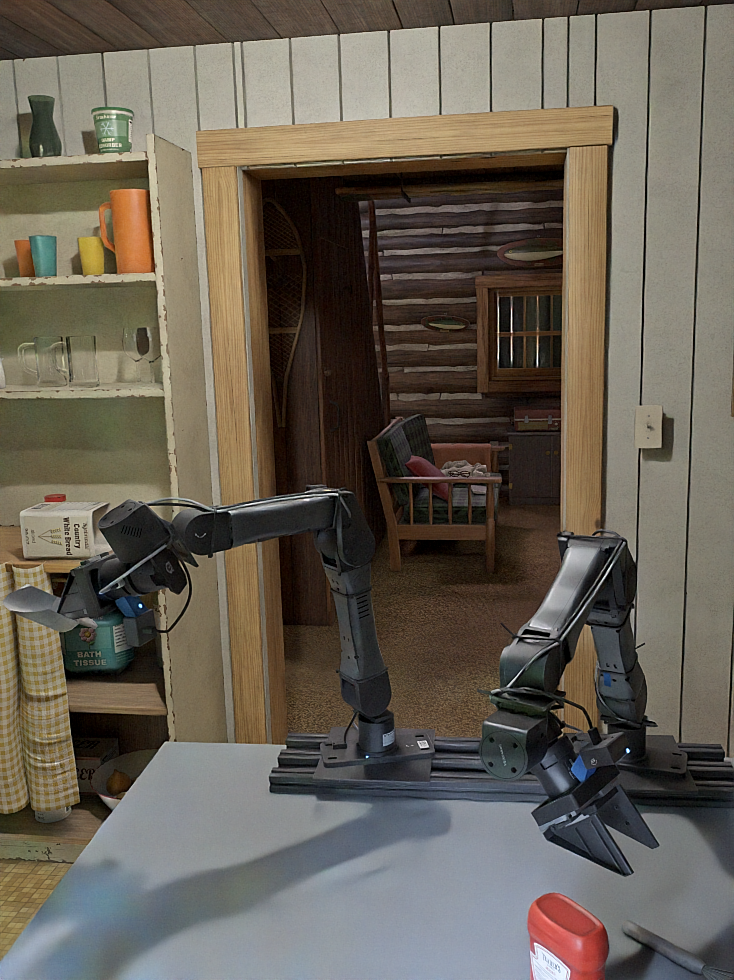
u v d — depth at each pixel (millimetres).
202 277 2580
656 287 2401
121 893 1216
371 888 1211
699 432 2452
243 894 1206
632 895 1182
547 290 7367
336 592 1429
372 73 2410
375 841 1321
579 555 1205
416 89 2401
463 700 3580
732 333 2393
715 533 2495
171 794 1470
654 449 2479
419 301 7514
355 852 1295
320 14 2252
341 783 1448
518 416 7137
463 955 1079
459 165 2559
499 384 7474
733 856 1260
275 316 4259
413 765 1468
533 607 4702
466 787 1424
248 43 2444
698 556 2513
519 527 6502
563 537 1241
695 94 2302
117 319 2632
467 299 7453
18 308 2671
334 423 4587
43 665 2370
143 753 2802
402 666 3949
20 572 2311
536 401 7498
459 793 1428
